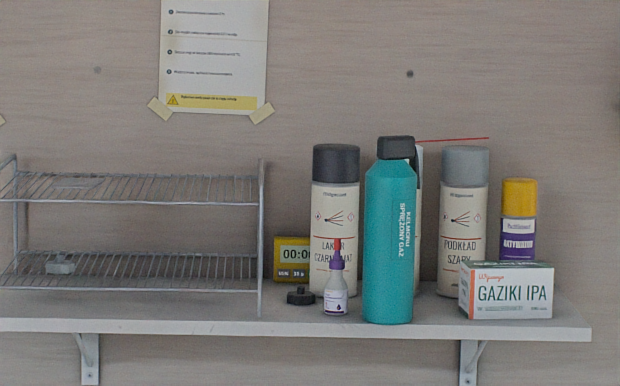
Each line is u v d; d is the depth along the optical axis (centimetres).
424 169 225.3
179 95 223.1
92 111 223.4
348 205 212.9
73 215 225.5
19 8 221.1
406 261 199.6
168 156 224.5
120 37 221.9
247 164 224.8
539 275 204.8
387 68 223.1
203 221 225.9
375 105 223.8
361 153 224.8
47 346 228.2
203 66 222.5
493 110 224.2
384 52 222.8
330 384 229.7
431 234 226.7
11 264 226.4
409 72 223.1
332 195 212.2
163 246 226.3
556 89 223.9
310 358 229.1
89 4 221.2
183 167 224.7
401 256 199.0
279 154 224.7
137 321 200.1
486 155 214.4
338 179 211.9
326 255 213.5
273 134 224.2
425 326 200.7
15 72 222.4
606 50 223.2
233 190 208.5
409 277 200.3
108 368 228.9
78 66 222.4
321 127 224.2
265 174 225.0
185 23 221.6
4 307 205.2
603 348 229.5
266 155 224.6
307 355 229.0
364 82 223.3
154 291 216.6
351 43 222.5
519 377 230.0
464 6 222.0
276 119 223.9
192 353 228.7
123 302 209.6
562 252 227.4
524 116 224.4
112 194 202.9
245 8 221.4
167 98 223.1
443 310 209.0
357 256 216.1
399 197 197.7
